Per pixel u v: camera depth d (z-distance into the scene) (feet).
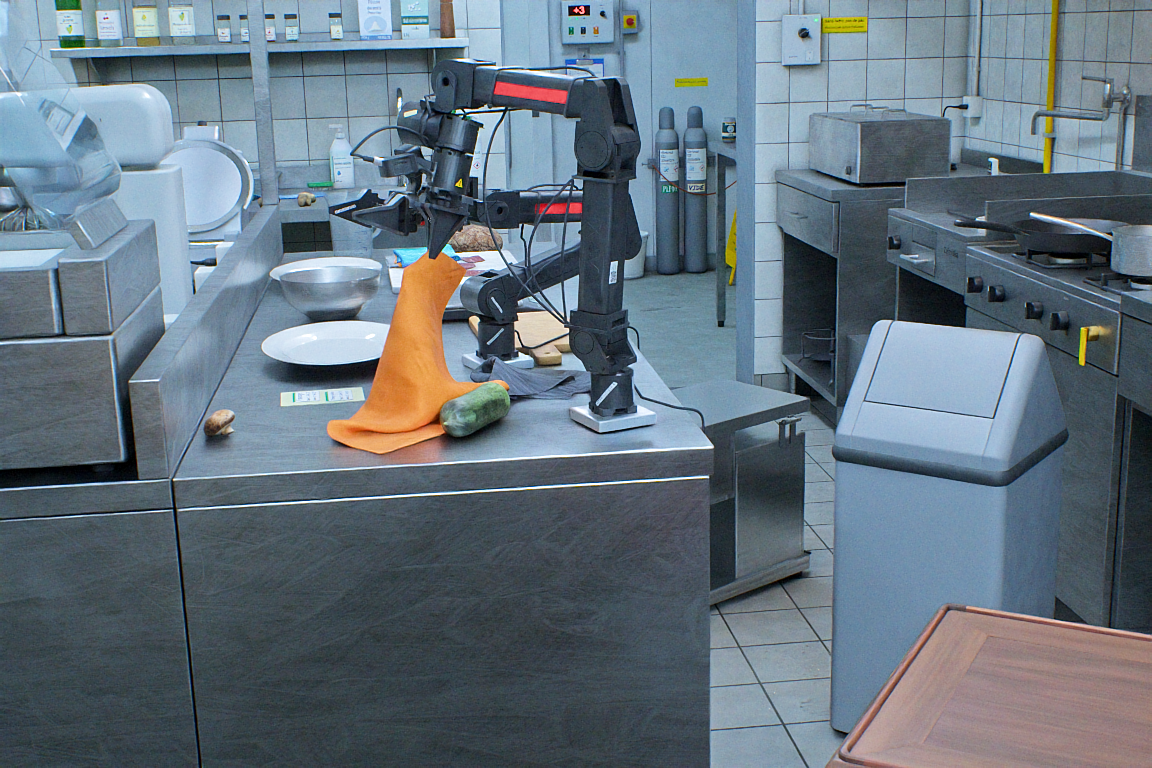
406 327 6.622
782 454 12.188
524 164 18.459
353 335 8.513
